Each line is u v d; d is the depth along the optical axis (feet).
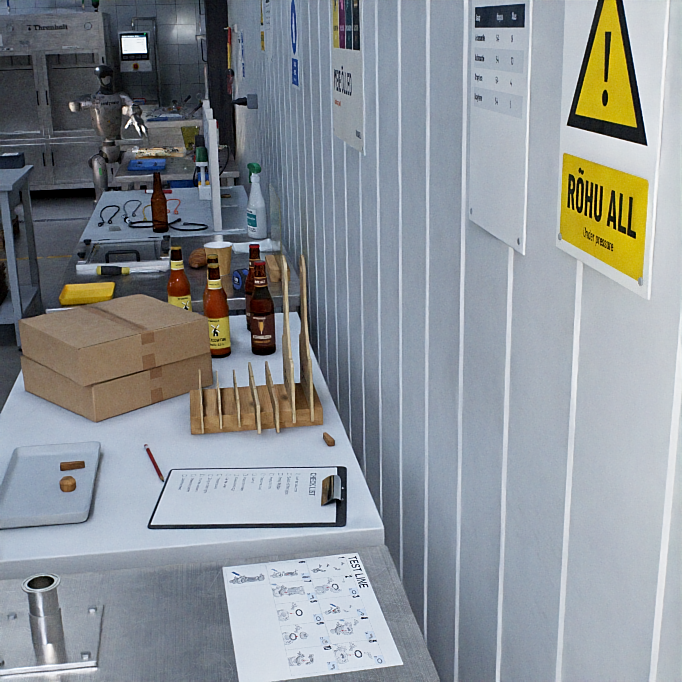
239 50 20.341
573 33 2.869
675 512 2.481
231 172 18.972
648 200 2.466
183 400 7.159
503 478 3.903
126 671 4.245
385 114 5.754
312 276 9.964
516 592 3.811
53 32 30.185
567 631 3.312
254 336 8.066
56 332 6.950
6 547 5.157
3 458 6.242
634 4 2.467
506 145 3.551
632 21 2.485
